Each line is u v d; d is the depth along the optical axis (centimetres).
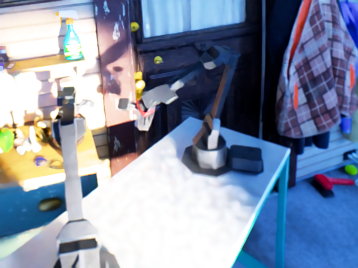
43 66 130.8
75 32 137.1
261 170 99.6
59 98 106.9
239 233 78.0
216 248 74.5
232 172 101.6
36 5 140.0
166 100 102.6
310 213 167.5
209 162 103.9
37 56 143.5
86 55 148.1
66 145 78.7
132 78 150.9
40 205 109.1
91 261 64.5
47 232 84.1
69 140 79.5
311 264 140.9
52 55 144.9
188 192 95.2
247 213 84.0
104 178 159.9
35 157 119.7
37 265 74.1
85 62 134.1
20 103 144.4
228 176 100.1
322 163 195.7
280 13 160.5
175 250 75.2
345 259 142.2
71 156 77.1
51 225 86.5
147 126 111.2
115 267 71.4
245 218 82.4
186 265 71.0
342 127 178.0
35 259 75.8
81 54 138.3
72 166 75.6
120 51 148.2
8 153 123.1
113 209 91.2
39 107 147.1
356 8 173.3
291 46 152.8
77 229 66.7
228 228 79.9
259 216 169.8
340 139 196.6
